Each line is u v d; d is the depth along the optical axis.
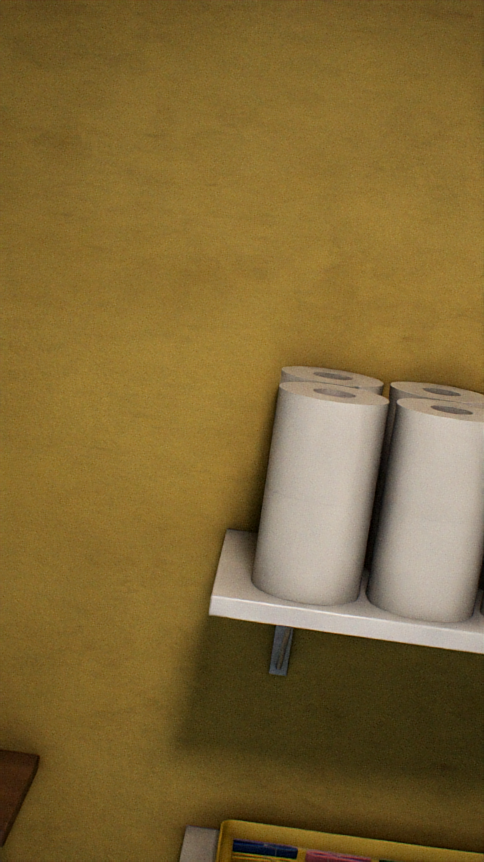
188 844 1.655
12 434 1.632
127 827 1.707
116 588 1.658
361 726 1.679
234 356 1.611
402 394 1.506
